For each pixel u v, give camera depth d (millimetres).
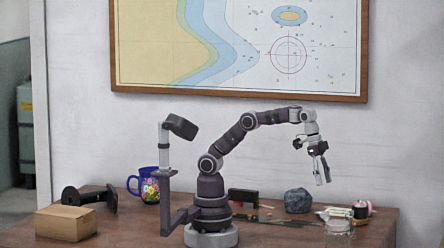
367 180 3568
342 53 3486
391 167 3533
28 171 7261
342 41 3478
